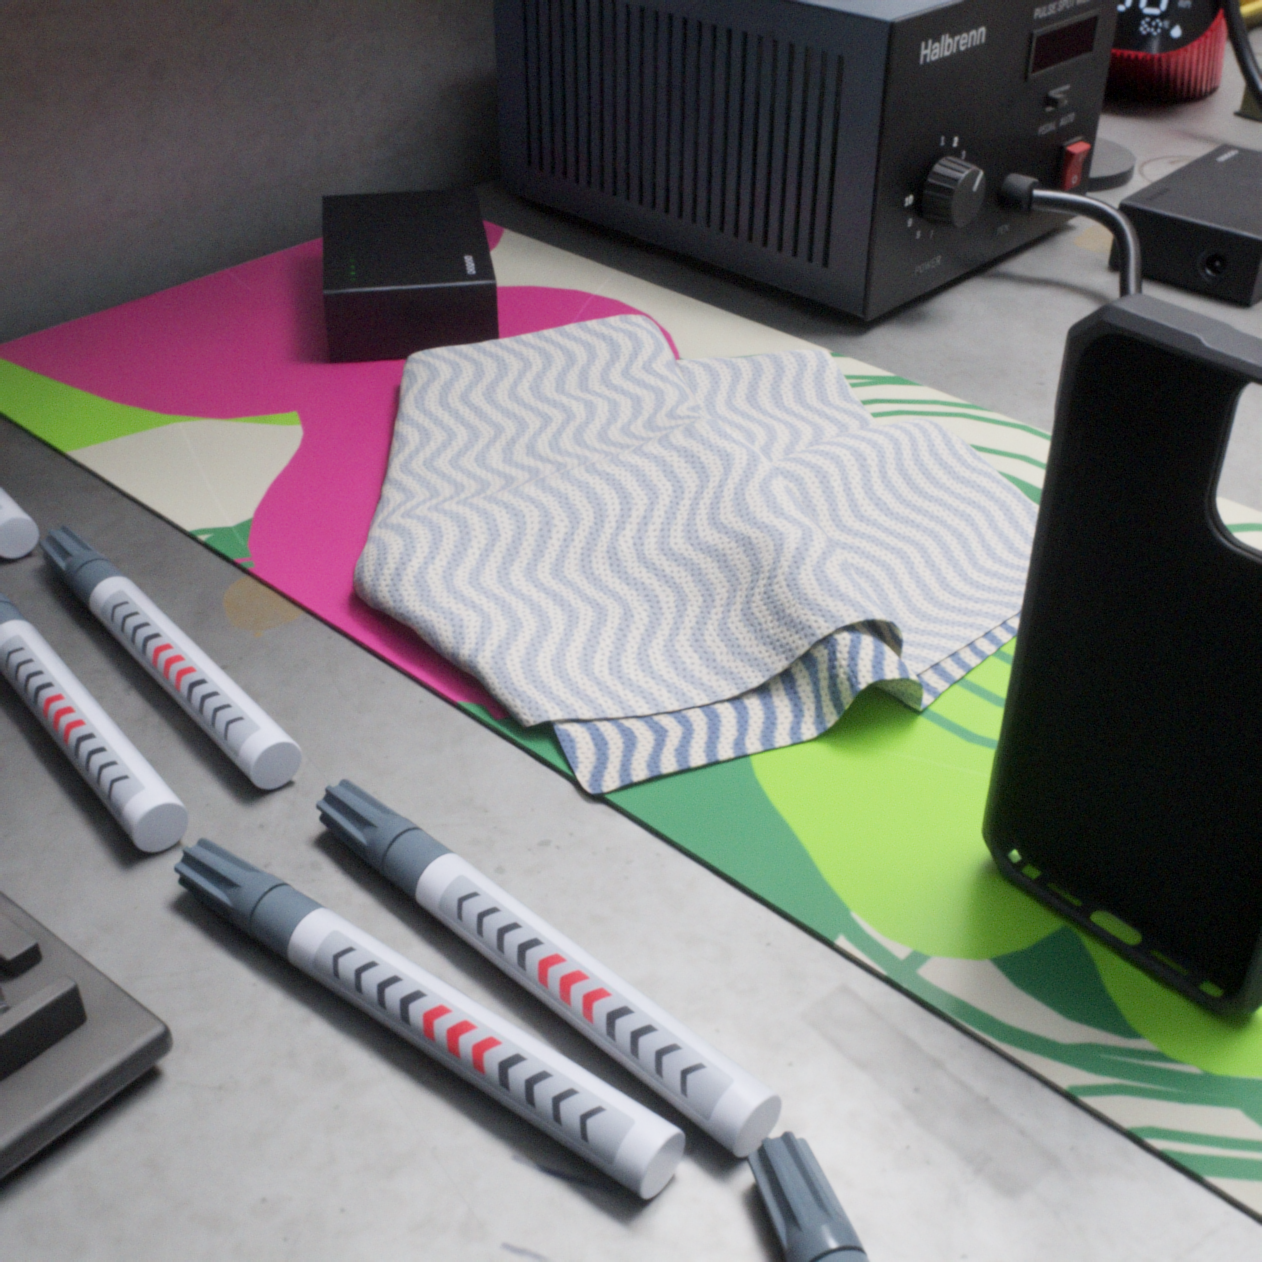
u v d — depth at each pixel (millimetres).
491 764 432
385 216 676
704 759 428
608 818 415
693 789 421
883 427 534
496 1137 333
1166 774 353
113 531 530
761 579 461
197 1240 313
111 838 408
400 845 385
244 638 480
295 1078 346
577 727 437
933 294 693
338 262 635
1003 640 475
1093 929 374
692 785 422
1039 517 339
